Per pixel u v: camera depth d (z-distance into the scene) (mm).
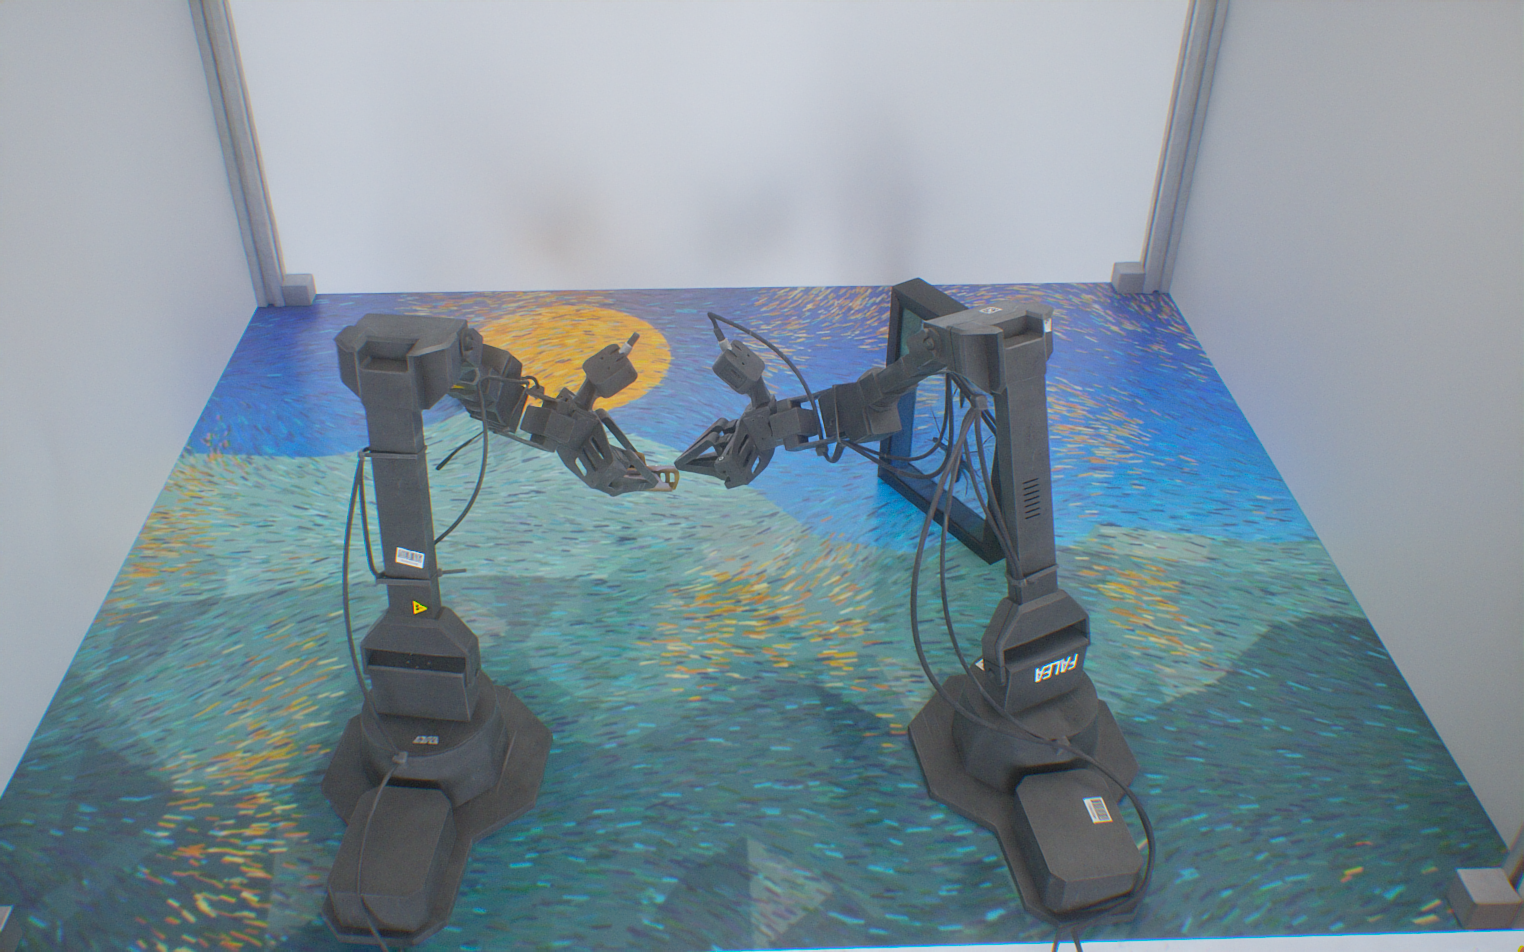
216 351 1867
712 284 2093
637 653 1435
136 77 1615
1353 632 1461
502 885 1195
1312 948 1164
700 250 2059
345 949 1143
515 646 1444
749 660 1426
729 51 1886
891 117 1948
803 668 1416
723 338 1465
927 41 1886
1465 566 1286
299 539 1592
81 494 1452
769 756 1317
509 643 1447
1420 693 1371
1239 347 1813
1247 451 1737
